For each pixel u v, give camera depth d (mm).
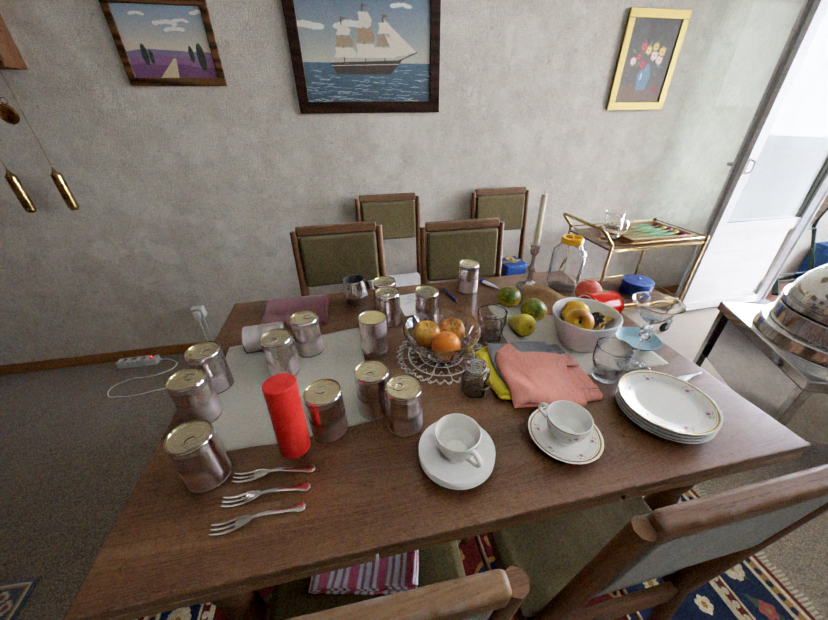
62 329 1976
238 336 1015
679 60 1928
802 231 2436
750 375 1529
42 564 1169
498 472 622
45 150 1552
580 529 801
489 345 905
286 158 1769
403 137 1834
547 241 2358
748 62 2015
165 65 1482
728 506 380
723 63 1988
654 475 614
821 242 2908
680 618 1022
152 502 580
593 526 807
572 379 815
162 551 515
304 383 833
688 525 366
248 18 1468
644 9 1747
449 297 1216
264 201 1852
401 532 535
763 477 1418
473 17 1630
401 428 678
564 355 894
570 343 912
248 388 820
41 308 1894
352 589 693
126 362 2058
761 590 1079
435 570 732
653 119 2072
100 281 1886
